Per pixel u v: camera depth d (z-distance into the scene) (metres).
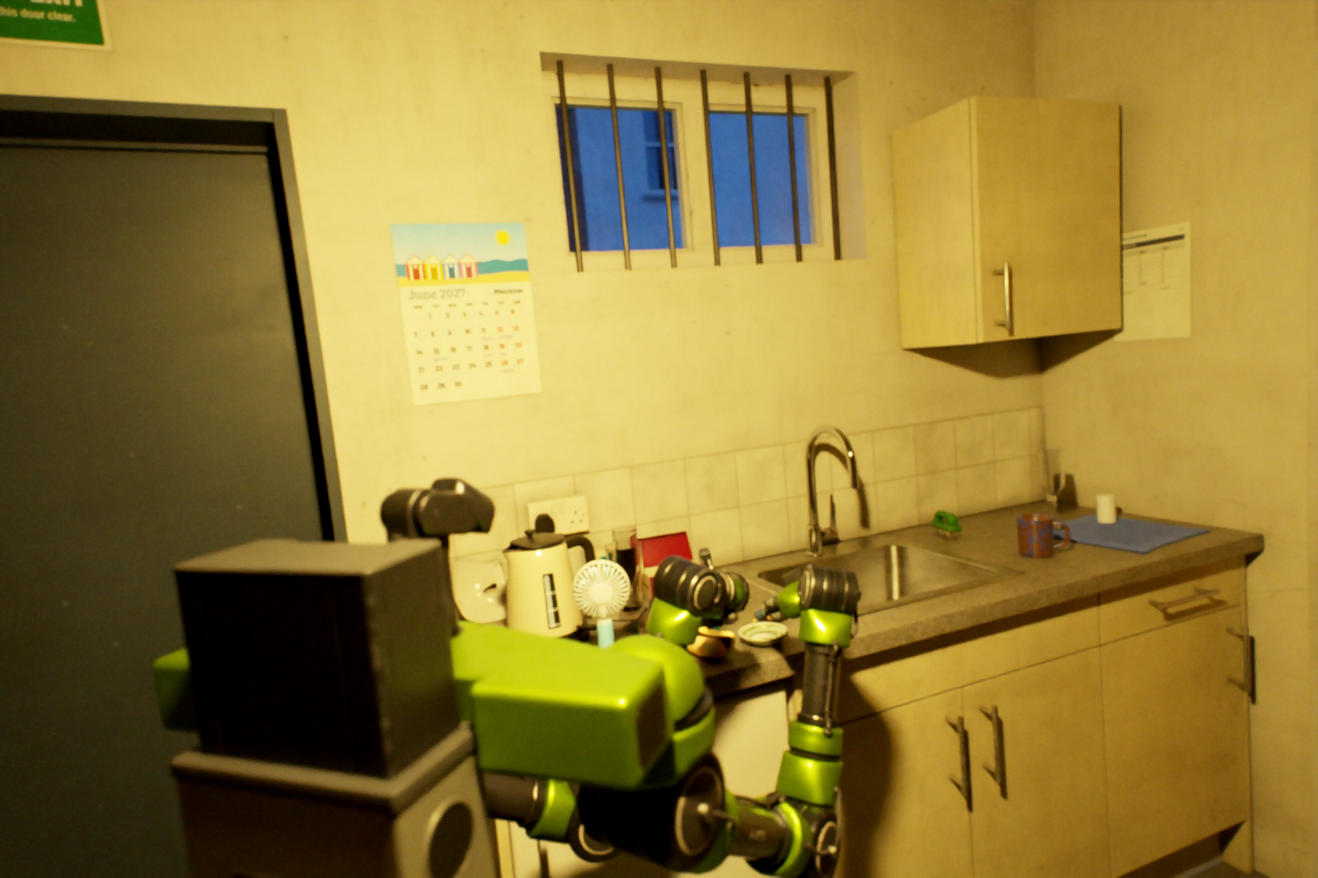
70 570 1.715
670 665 0.772
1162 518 2.199
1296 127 1.825
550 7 1.825
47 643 1.709
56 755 1.730
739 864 1.485
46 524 1.693
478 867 0.704
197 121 1.587
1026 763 1.771
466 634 0.833
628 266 1.987
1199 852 2.129
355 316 1.705
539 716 0.667
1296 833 2.020
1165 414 2.169
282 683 0.661
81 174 1.676
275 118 1.622
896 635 1.553
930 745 1.658
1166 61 2.061
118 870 1.791
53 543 1.700
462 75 1.758
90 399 1.707
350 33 1.666
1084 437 2.400
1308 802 1.985
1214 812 2.038
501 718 0.682
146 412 1.747
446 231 1.764
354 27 1.668
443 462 1.798
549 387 1.884
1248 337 1.963
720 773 0.820
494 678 0.706
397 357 1.744
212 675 0.692
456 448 1.808
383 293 1.724
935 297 2.134
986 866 1.742
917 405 2.326
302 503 1.881
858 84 2.167
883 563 2.156
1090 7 2.228
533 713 0.669
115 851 1.786
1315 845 1.982
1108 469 2.342
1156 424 2.195
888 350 2.271
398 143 1.716
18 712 1.698
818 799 1.079
